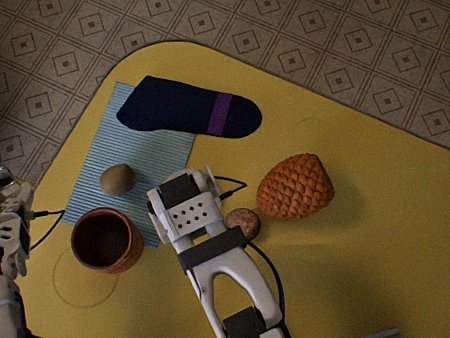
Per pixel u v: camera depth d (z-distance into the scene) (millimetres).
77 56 1777
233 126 859
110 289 787
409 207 817
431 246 798
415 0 1818
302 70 1745
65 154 853
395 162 839
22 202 656
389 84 1724
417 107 1698
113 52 1779
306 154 775
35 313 779
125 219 721
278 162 843
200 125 855
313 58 1758
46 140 1687
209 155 848
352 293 779
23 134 1695
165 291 785
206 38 1788
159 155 846
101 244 798
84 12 1828
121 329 770
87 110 876
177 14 1819
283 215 769
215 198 576
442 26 1786
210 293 515
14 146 1683
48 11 1832
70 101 1727
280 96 877
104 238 800
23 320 532
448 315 767
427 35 1776
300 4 1822
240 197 826
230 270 521
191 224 526
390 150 845
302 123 862
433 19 1794
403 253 795
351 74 1738
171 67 897
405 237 803
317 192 745
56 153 853
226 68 895
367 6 1815
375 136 853
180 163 842
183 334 766
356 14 1806
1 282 552
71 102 1726
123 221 767
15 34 1807
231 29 1797
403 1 1818
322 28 1792
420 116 1688
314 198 749
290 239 805
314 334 763
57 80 1751
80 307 780
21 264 578
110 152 849
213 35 1791
